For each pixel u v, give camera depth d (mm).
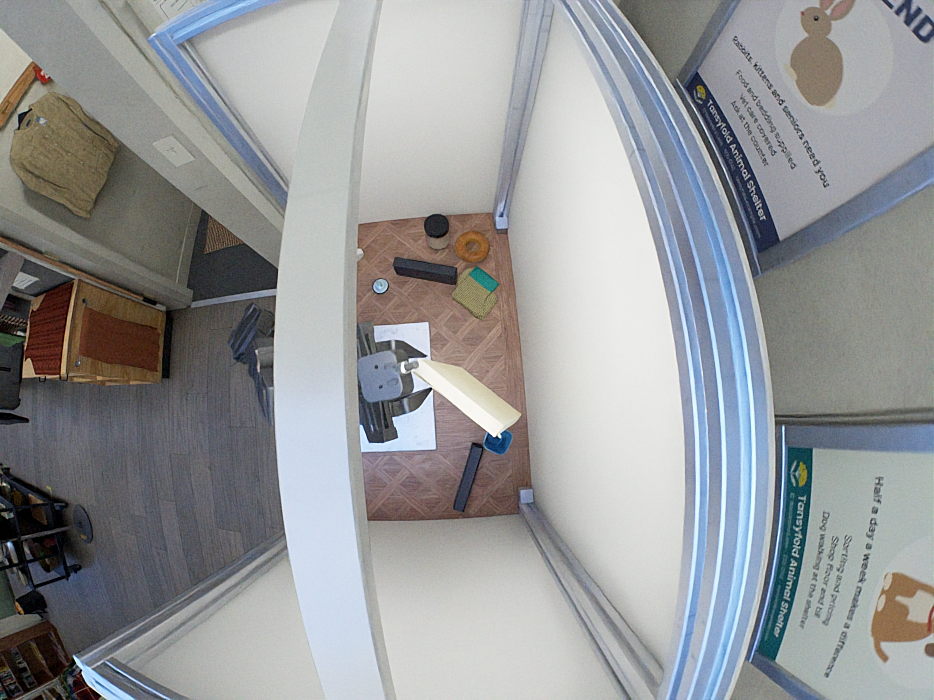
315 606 122
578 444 507
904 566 81
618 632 286
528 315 829
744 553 138
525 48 412
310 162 154
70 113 631
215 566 1545
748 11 169
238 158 737
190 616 309
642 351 303
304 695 230
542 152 546
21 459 1614
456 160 766
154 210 1450
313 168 154
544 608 416
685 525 173
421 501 902
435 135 672
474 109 598
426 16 372
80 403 1703
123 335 1292
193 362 1735
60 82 240
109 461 1637
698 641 132
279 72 432
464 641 354
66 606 1374
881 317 149
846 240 178
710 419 157
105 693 106
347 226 148
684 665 144
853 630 106
